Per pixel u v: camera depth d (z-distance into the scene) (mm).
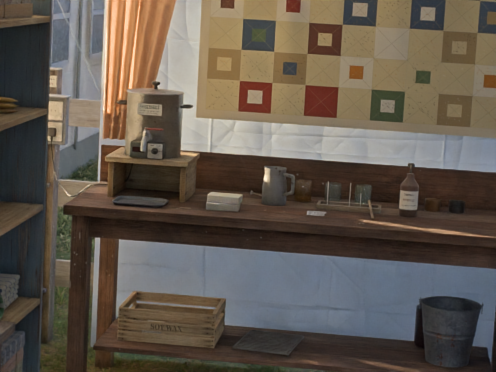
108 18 5974
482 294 6027
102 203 5469
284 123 5949
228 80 5953
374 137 5988
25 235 5178
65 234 8861
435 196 5856
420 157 5984
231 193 5890
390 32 5842
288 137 6038
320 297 6121
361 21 5857
